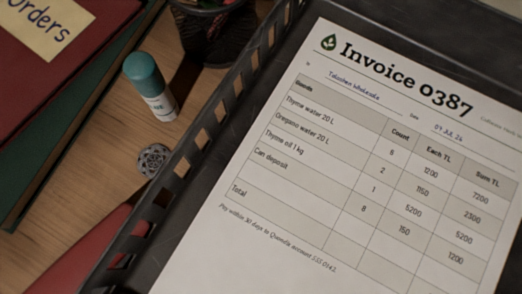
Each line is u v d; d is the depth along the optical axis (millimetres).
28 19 359
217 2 402
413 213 275
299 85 304
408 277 262
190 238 269
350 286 260
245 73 267
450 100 302
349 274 263
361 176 283
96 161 356
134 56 280
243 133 293
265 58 292
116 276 240
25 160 332
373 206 277
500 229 272
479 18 266
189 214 275
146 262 265
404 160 287
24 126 338
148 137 364
